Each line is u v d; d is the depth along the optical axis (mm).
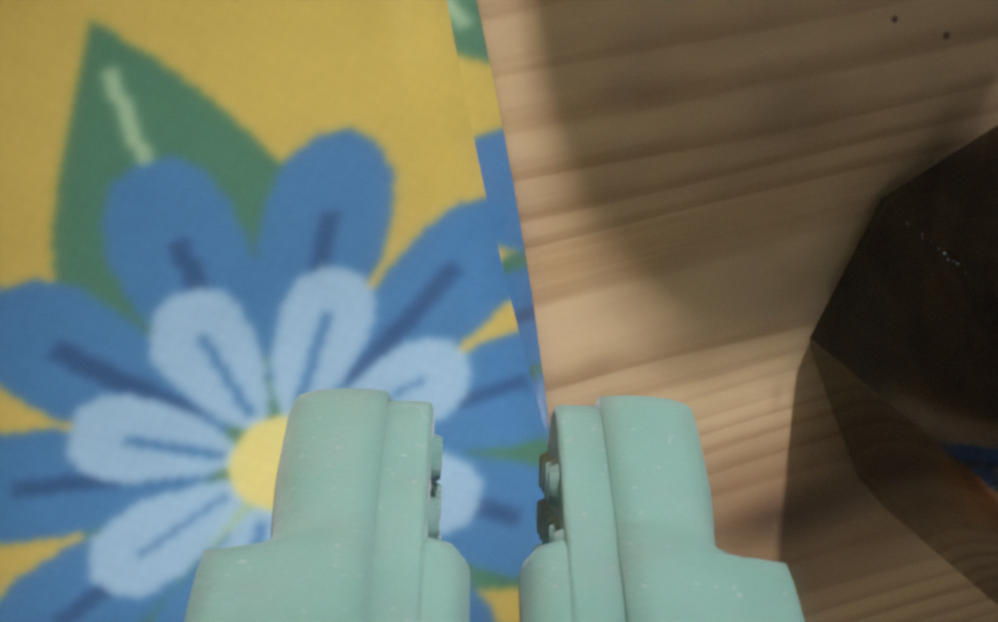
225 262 270
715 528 334
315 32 259
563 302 299
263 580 106
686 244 303
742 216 304
